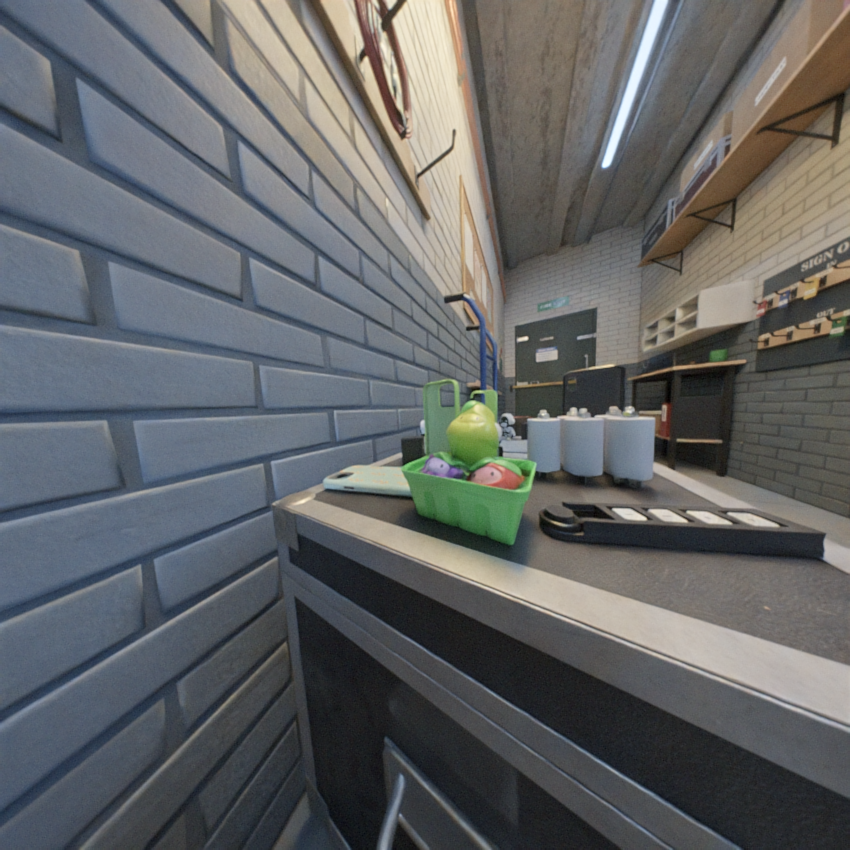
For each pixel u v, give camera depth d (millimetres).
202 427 227
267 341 285
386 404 529
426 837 153
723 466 1514
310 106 342
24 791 144
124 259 184
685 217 1605
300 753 325
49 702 152
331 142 379
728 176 1323
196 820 221
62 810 156
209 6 233
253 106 270
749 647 78
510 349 3523
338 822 231
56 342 155
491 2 1140
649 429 210
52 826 153
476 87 1483
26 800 146
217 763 237
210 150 233
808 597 97
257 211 276
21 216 146
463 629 121
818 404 1064
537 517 177
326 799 241
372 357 482
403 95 447
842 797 61
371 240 480
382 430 512
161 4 201
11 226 143
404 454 350
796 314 1138
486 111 1607
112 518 176
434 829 148
